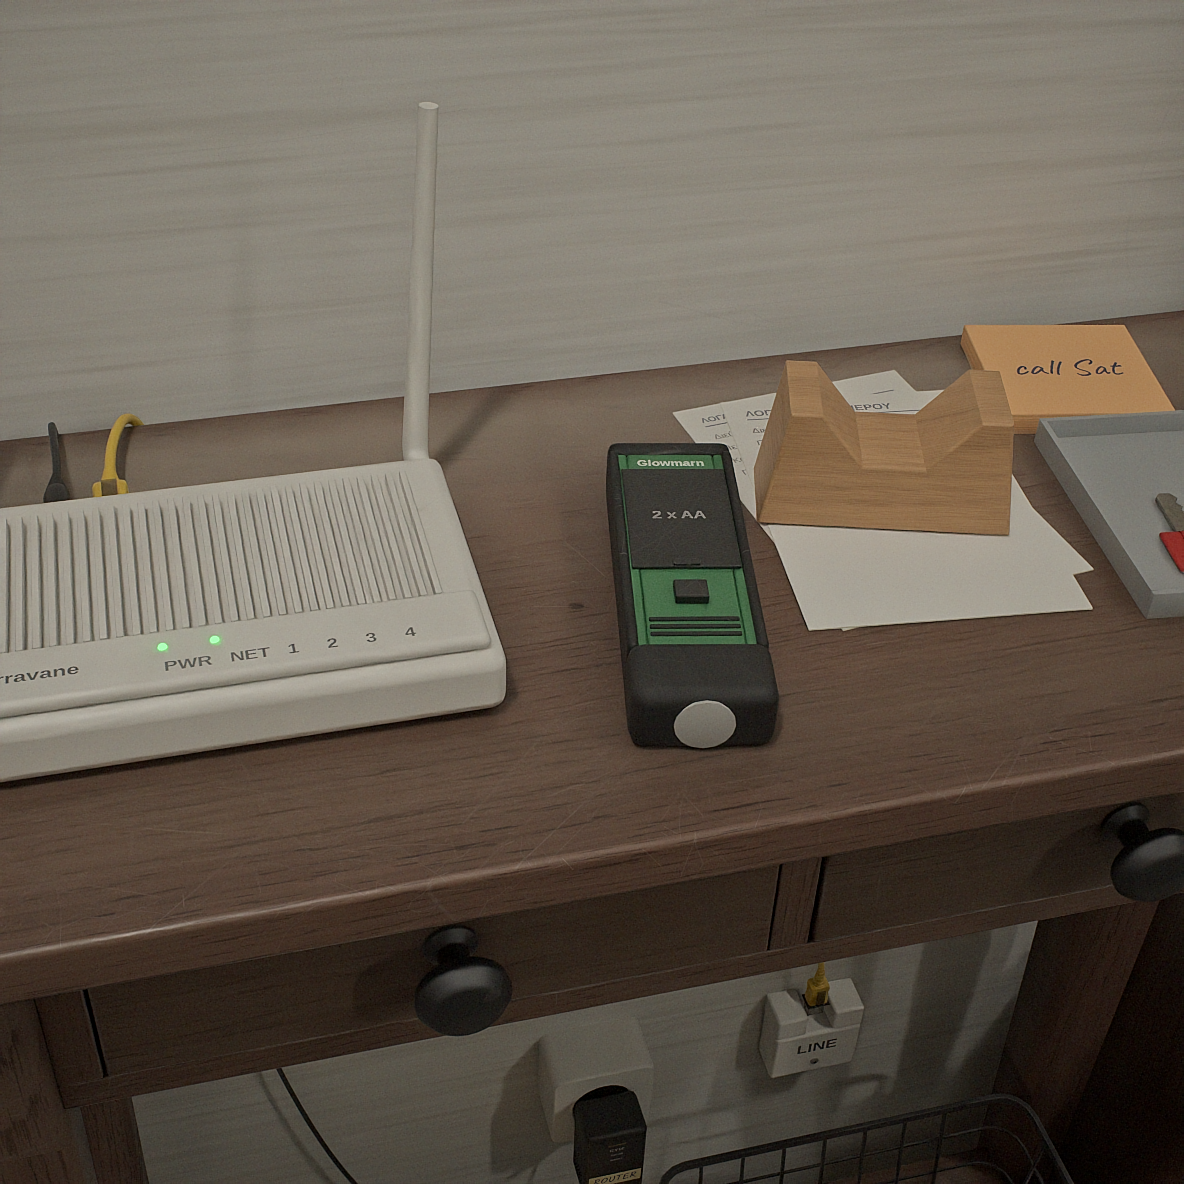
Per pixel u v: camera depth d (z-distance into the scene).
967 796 0.564
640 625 0.589
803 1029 1.106
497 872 0.529
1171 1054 1.130
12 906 0.511
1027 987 1.097
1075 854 0.665
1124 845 0.651
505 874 0.529
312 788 0.553
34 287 0.683
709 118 0.714
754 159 0.731
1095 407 0.732
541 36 0.673
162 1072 0.608
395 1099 1.083
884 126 0.737
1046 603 0.639
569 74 0.686
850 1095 1.220
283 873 0.524
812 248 0.767
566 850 0.536
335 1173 1.116
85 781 0.552
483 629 0.566
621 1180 1.077
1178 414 0.727
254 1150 1.078
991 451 0.645
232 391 0.736
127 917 0.509
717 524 0.633
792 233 0.759
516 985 0.626
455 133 0.689
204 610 0.578
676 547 0.621
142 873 0.522
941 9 0.710
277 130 0.669
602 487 0.691
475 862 0.530
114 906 0.512
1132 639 0.626
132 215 0.675
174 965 0.516
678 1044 1.126
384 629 0.564
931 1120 1.271
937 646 0.619
